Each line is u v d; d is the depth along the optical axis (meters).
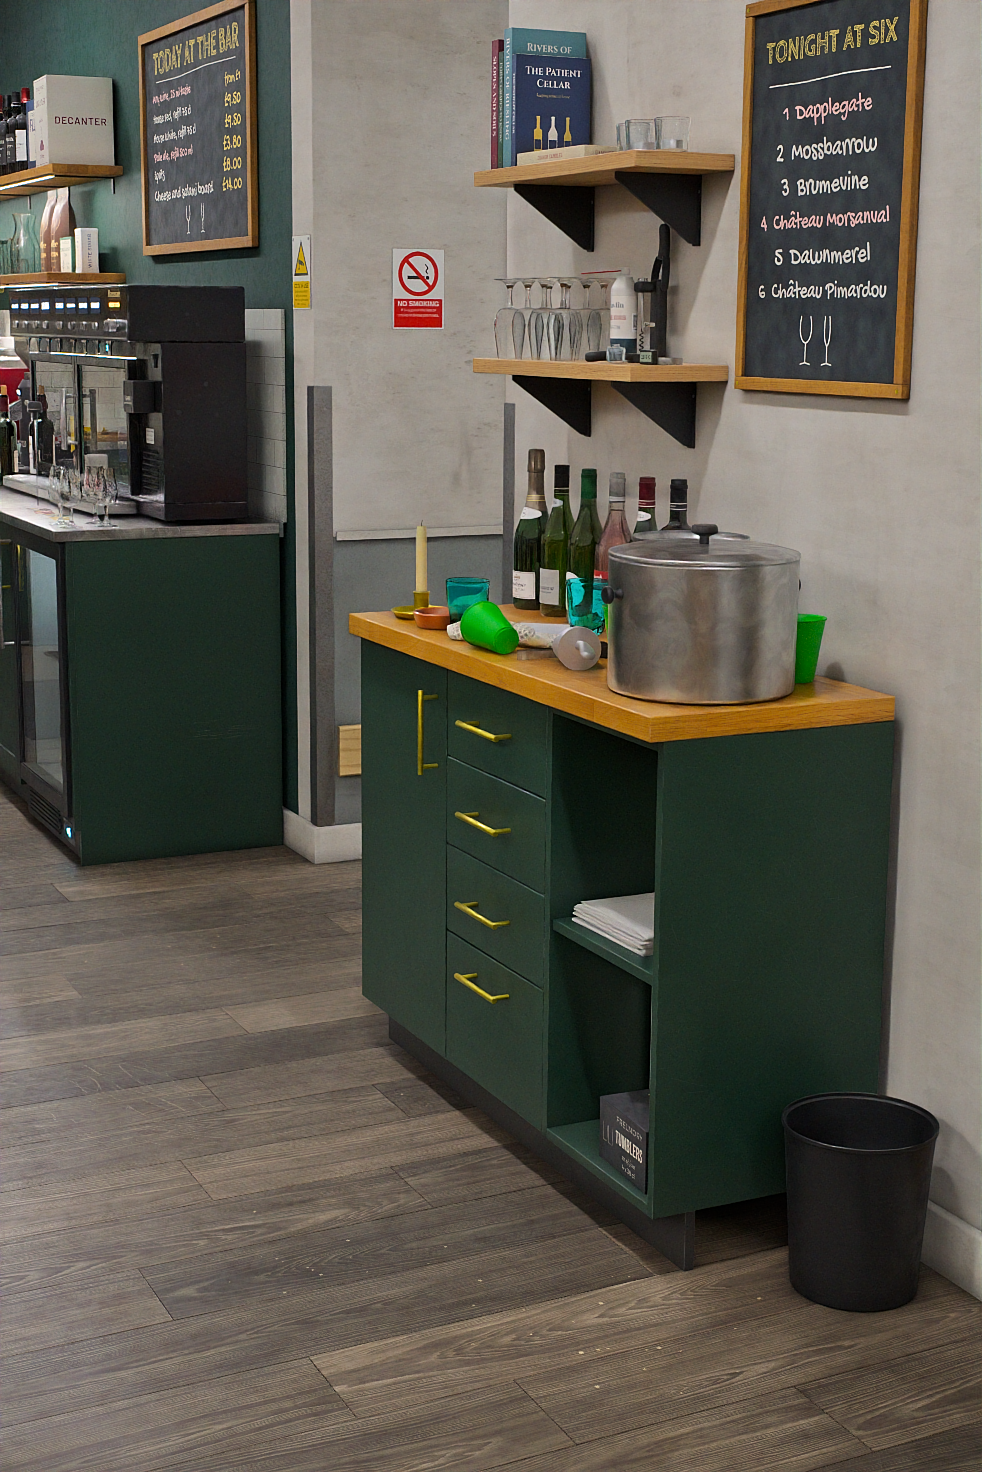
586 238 4.072
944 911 3.231
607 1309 3.161
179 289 5.561
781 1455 2.758
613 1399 2.897
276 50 5.560
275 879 5.570
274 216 5.670
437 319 5.615
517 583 4.203
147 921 5.174
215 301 5.609
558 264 4.213
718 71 3.626
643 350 3.650
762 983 3.254
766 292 3.524
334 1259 3.322
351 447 5.575
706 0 3.643
